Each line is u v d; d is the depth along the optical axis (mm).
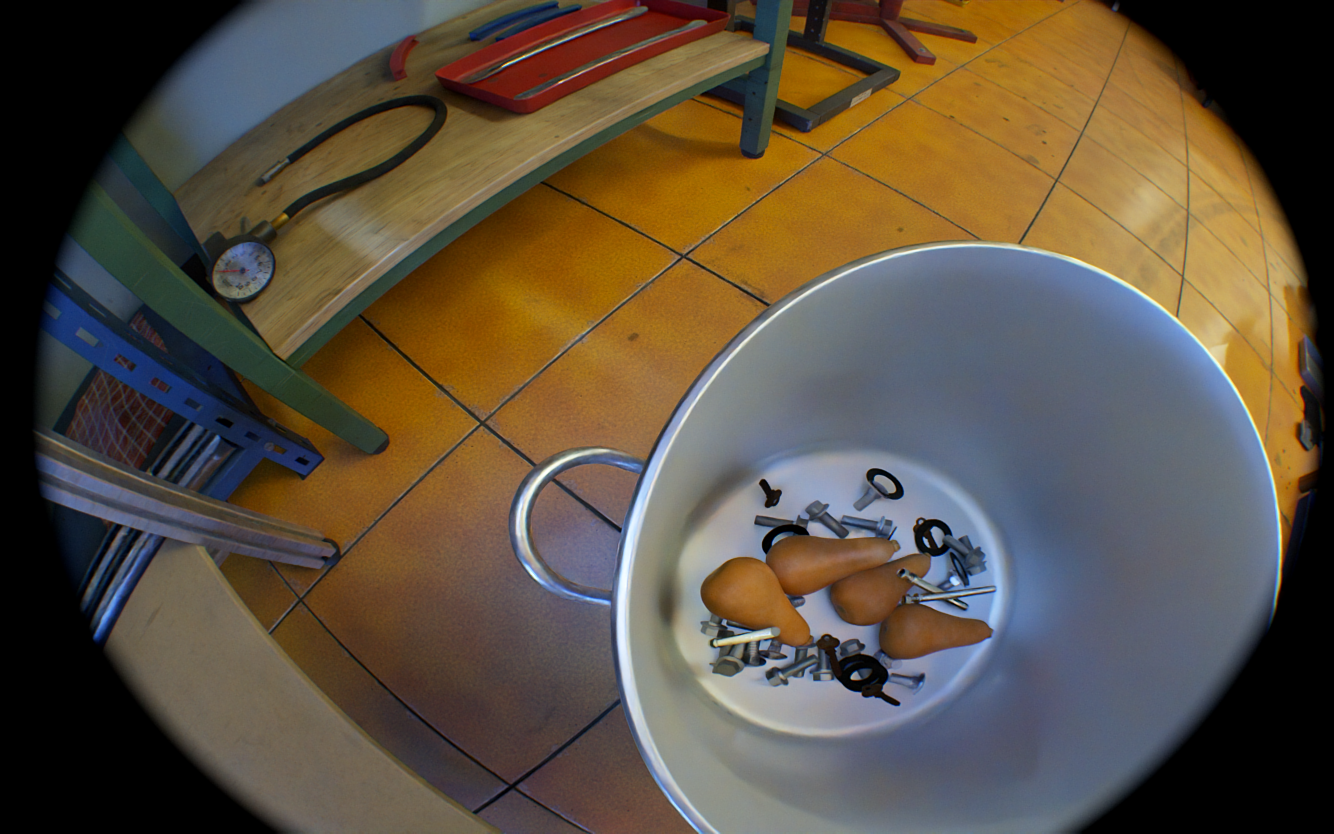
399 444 613
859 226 753
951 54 1042
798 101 886
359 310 444
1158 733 191
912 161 824
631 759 474
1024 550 520
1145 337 272
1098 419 359
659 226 744
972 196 796
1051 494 458
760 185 782
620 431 624
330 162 482
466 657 517
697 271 713
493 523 579
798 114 812
